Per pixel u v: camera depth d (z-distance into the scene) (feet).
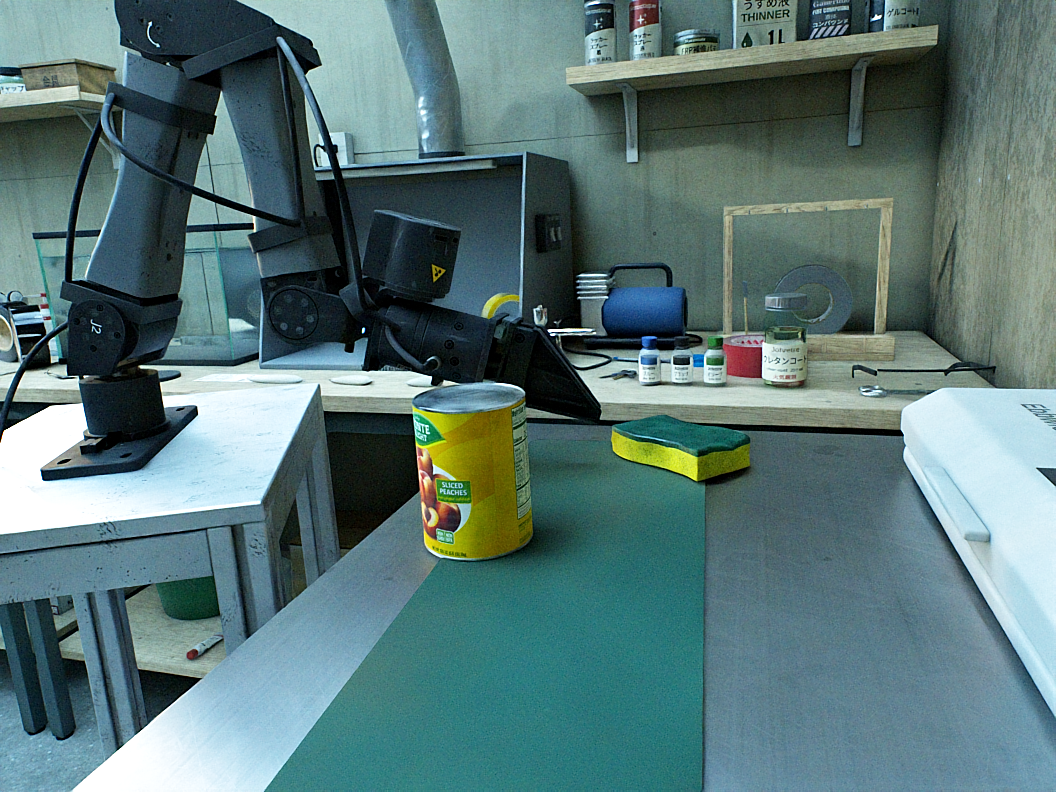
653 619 1.290
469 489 1.504
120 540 1.685
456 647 1.236
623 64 4.476
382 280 1.988
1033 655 1.058
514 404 1.520
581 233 5.337
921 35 4.016
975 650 1.175
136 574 1.703
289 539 6.742
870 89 4.619
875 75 4.595
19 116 6.279
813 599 1.343
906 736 0.996
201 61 1.851
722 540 1.595
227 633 1.767
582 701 1.084
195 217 6.239
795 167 4.839
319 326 1.997
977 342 3.733
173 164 1.990
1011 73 3.324
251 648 1.280
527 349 1.961
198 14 1.835
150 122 1.927
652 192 5.131
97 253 2.025
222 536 1.716
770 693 1.093
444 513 1.531
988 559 1.217
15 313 4.919
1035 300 2.984
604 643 1.226
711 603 1.346
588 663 1.174
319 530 2.998
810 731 1.013
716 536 1.616
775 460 2.072
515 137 5.315
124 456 2.038
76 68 5.678
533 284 4.366
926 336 4.616
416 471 6.194
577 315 4.886
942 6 4.420
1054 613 0.967
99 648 2.924
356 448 6.311
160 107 1.910
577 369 4.077
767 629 1.256
